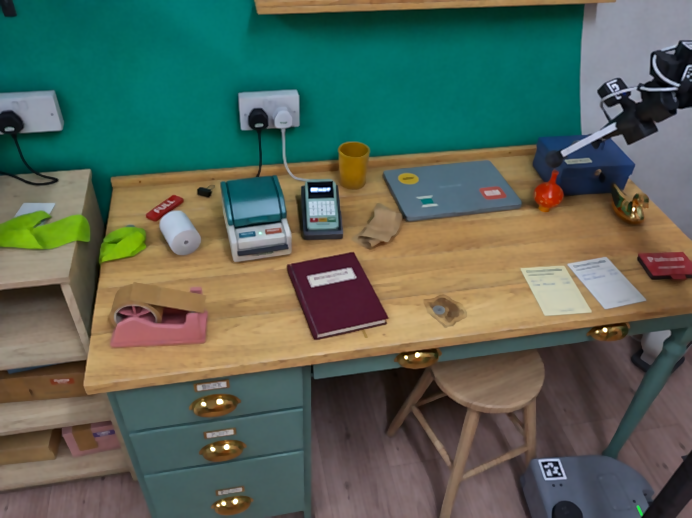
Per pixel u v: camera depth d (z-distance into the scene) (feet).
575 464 5.395
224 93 4.804
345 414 6.327
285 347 3.828
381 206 4.763
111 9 4.239
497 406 4.696
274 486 4.867
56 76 4.461
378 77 4.978
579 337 4.363
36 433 5.476
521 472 5.895
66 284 4.031
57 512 5.434
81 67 4.455
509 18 4.871
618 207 4.984
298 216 4.870
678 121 5.913
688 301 4.280
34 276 3.952
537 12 4.885
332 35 4.673
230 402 3.979
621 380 6.797
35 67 4.390
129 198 4.974
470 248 4.641
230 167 5.251
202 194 5.011
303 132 5.171
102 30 4.317
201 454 4.361
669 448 6.156
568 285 4.353
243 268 4.376
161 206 4.830
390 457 5.967
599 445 6.154
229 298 4.140
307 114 5.068
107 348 3.770
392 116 5.242
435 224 4.854
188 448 4.293
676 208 6.716
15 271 3.981
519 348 4.304
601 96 4.045
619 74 5.425
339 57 4.800
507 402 4.726
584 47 5.177
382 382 6.657
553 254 4.621
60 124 4.584
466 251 4.611
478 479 5.823
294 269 4.304
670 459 6.061
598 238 4.792
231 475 4.634
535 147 5.699
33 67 4.388
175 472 4.458
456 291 4.273
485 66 5.108
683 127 5.976
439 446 5.371
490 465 5.352
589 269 4.494
